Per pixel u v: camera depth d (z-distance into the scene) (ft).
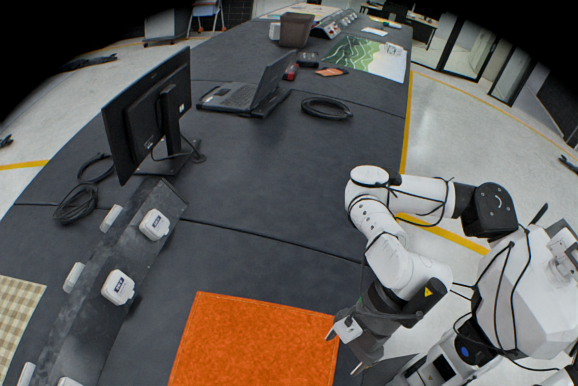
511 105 12.815
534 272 1.985
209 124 3.841
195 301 2.989
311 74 4.708
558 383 2.111
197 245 3.182
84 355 2.560
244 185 3.497
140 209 2.855
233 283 3.102
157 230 2.948
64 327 2.422
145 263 2.994
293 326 3.034
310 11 7.199
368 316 1.857
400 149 4.117
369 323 2.071
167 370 2.794
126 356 2.779
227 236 3.252
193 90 4.172
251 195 3.458
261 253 3.235
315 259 3.290
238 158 3.640
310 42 5.510
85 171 3.382
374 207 2.041
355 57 5.363
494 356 2.948
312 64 4.765
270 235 3.320
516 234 2.108
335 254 3.353
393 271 1.750
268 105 3.984
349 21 6.577
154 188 2.942
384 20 7.873
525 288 2.047
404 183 2.186
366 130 4.170
